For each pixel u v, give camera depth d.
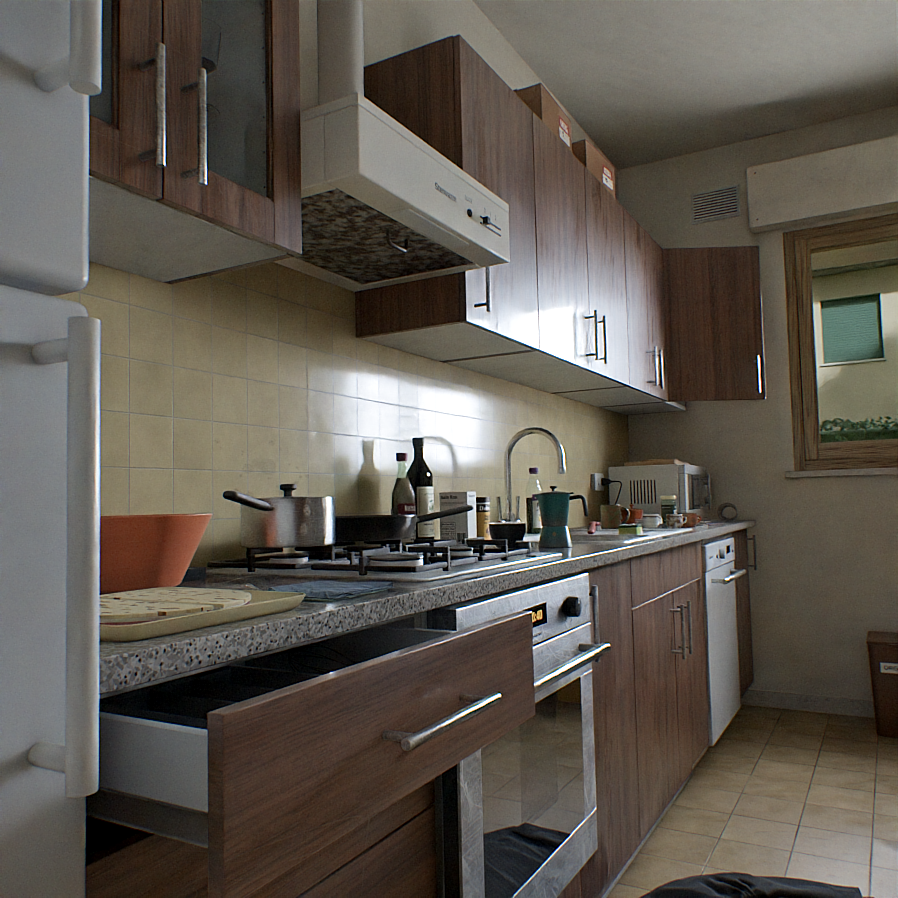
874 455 3.587
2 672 0.560
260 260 1.386
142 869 0.730
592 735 1.677
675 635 2.508
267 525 1.434
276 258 1.376
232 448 1.644
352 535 1.603
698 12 2.877
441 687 0.890
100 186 1.052
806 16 2.916
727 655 3.180
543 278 2.331
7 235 0.579
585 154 2.945
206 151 1.120
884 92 3.486
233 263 1.399
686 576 2.679
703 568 2.904
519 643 1.078
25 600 0.578
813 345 3.740
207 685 1.015
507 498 2.573
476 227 1.685
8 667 0.564
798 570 3.728
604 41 3.045
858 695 3.584
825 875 2.097
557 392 3.198
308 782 0.685
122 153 1.045
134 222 1.187
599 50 3.106
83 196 0.637
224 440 1.625
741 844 2.295
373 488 2.084
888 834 2.338
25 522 0.580
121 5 1.055
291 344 1.825
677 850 2.266
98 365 0.573
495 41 2.932
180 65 1.141
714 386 3.595
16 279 0.601
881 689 3.268
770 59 3.199
